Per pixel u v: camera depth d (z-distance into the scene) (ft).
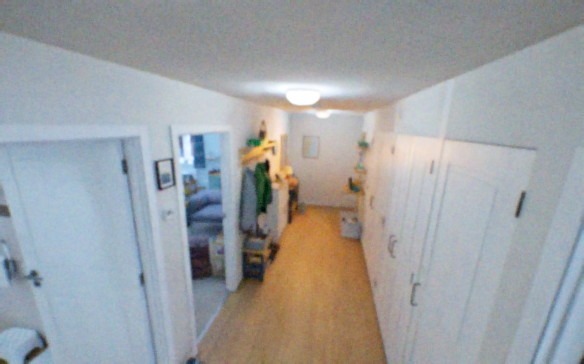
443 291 4.046
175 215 5.647
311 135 19.567
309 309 9.037
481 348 2.962
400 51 2.846
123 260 5.087
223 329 8.041
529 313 2.257
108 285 5.300
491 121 3.091
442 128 4.507
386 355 7.214
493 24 2.046
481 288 3.065
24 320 7.276
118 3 1.891
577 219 1.886
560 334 2.090
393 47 2.712
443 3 1.732
